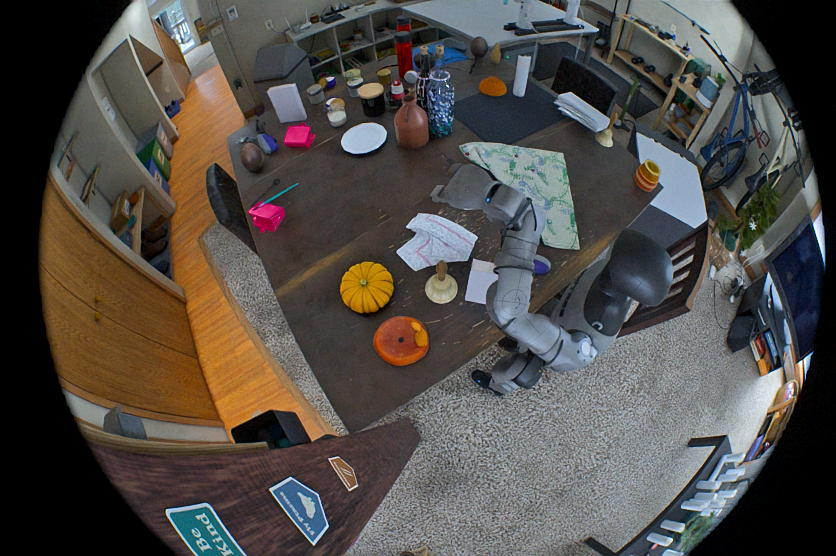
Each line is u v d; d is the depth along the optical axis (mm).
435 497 1279
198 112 2944
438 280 781
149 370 1008
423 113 977
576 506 1174
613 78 2905
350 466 403
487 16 1964
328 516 232
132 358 905
